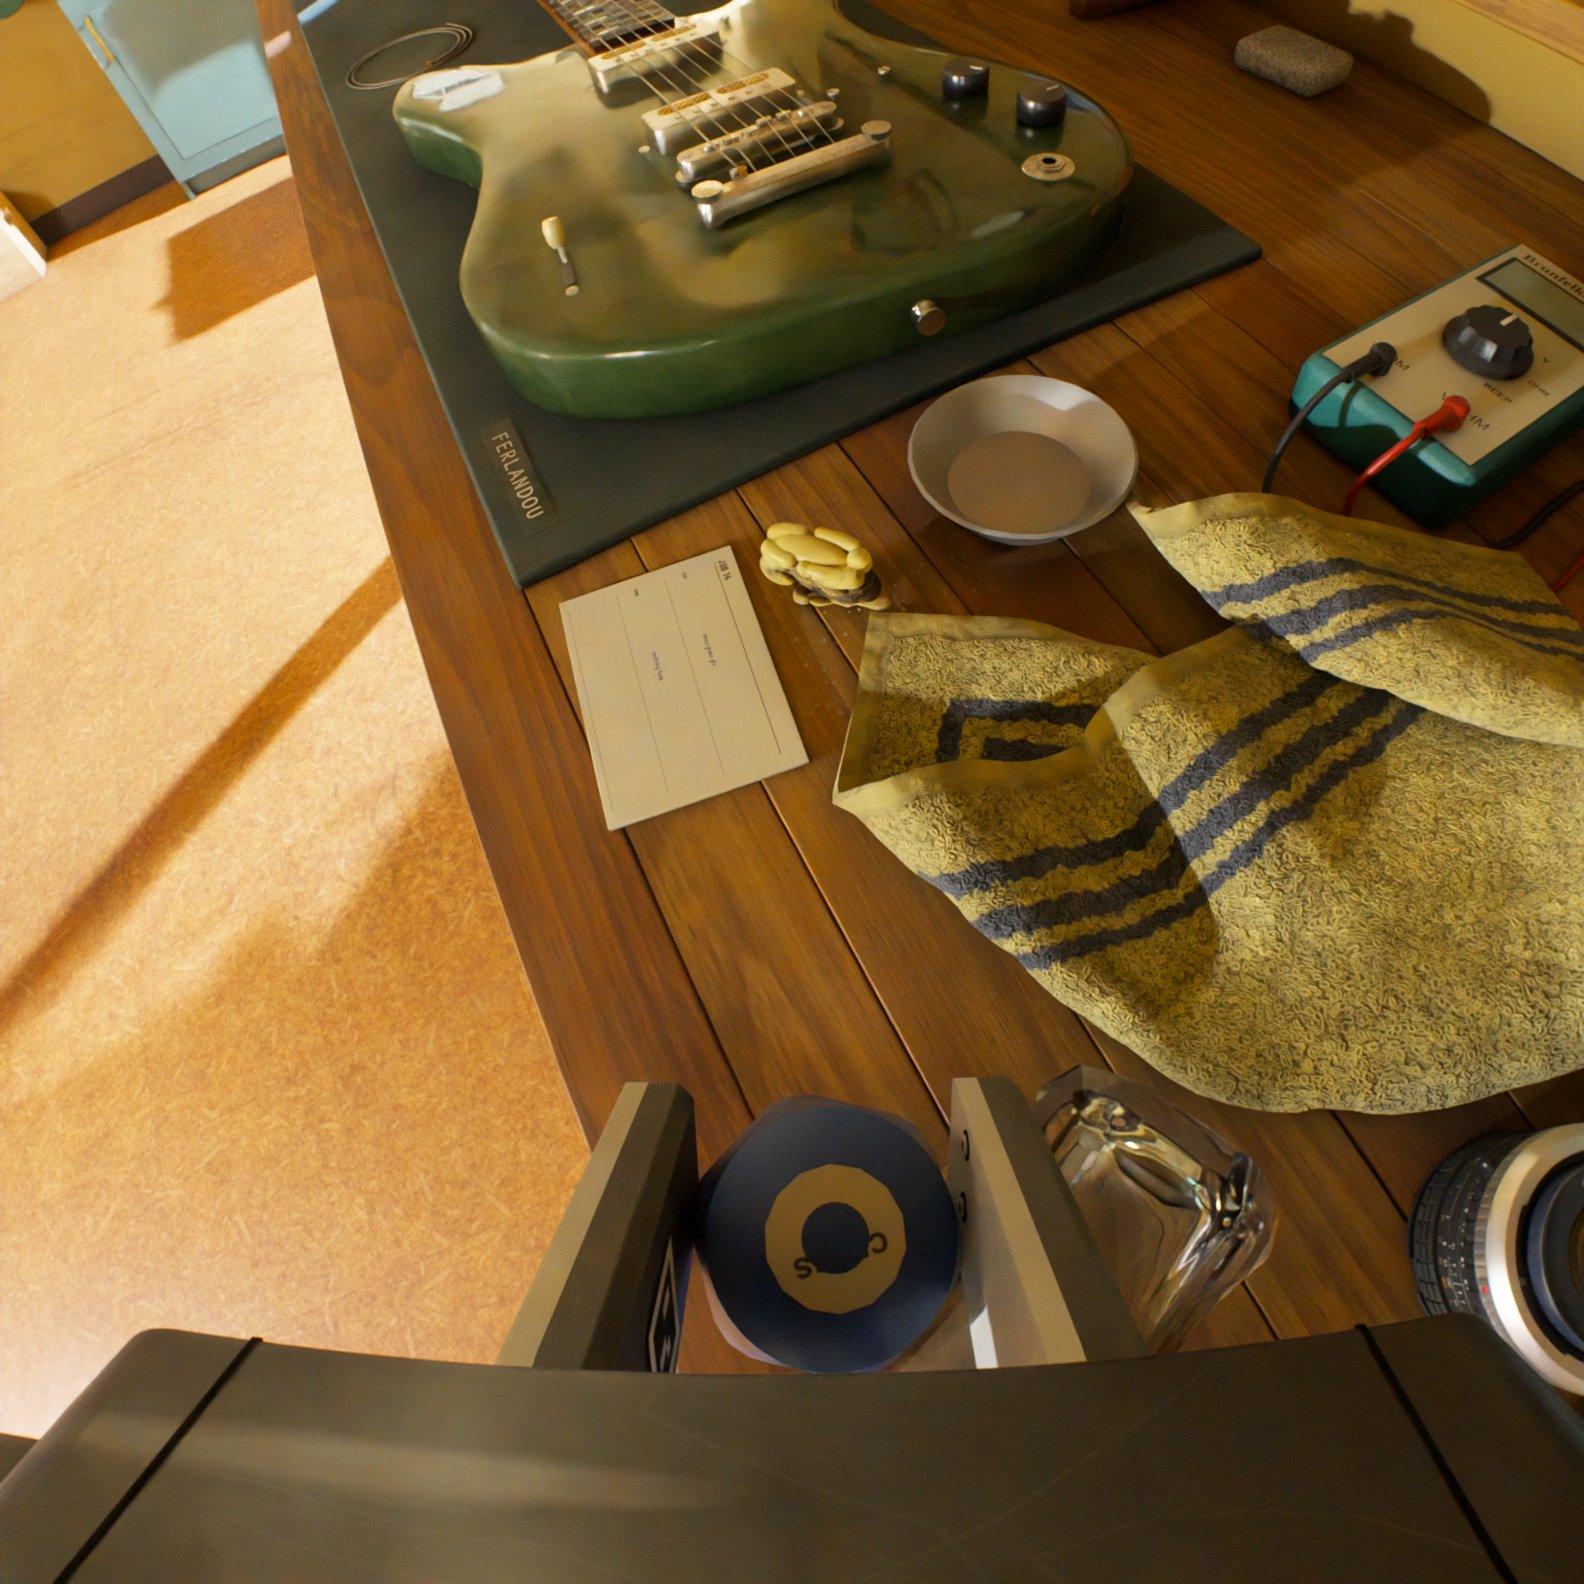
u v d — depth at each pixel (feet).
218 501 5.879
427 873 4.276
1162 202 1.409
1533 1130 0.675
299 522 5.634
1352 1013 0.725
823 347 1.216
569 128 1.501
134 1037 4.034
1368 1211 0.720
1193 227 1.367
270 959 4.155
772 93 1.391
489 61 2.064
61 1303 3.429
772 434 1.239
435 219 1.678
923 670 1.030
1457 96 1.538
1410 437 0.941
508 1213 3.475
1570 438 1.102
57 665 5.353
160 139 7.838
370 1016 3.957
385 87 2.090
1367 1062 0.712
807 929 0.922
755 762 1.015
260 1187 3.623
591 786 1.035
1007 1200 0.275
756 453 1.225
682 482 1.216
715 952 0.923
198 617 5.353
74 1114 3.869
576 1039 0.895
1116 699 0.894
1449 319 1.078
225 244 7.813
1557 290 1.083
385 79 2.120
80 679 5.257
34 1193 3.691
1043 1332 0.212
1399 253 1.328
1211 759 0.842
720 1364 0.735
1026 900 0.825
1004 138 1.305
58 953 4.315
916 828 0.862
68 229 8.716
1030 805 0.892
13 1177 3.738
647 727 1.056
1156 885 0.863
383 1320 3.310
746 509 1.212
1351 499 1.018
